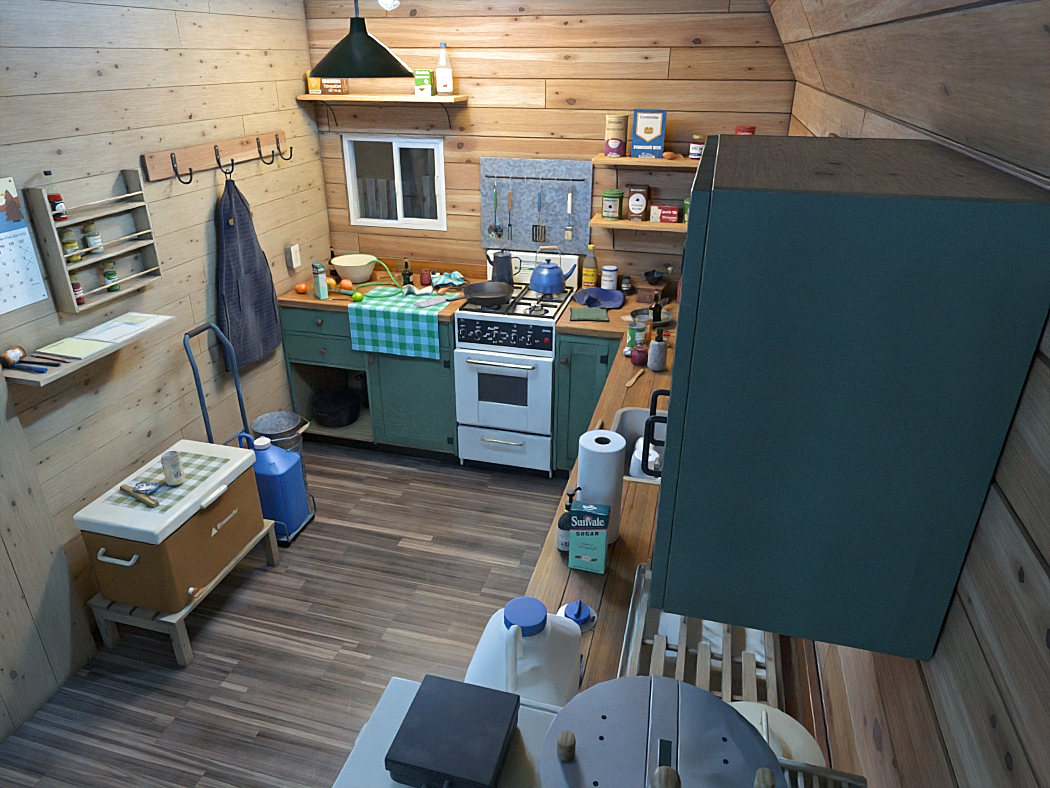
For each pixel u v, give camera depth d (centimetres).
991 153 79.8
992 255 61.6
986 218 60.6
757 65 320.5
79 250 250.3
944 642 77.7
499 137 365.0
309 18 366.5
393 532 333.9
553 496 361.1
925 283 64.0
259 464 314.1
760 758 68.3
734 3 313.0
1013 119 68.8
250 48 327.0
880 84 128.2
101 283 261.1
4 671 229.4
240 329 331.4
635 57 332.6
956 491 71.2
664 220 346.2
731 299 69.3
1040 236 60.1
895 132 126.0
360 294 359.5
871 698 101.2
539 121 356.3
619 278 376.6
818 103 234.1
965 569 74.1
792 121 315.2
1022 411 65.7
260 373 363.5
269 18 337.8
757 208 65.2
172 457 258.0
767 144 98.0
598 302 355.8
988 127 77.3
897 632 79.7
